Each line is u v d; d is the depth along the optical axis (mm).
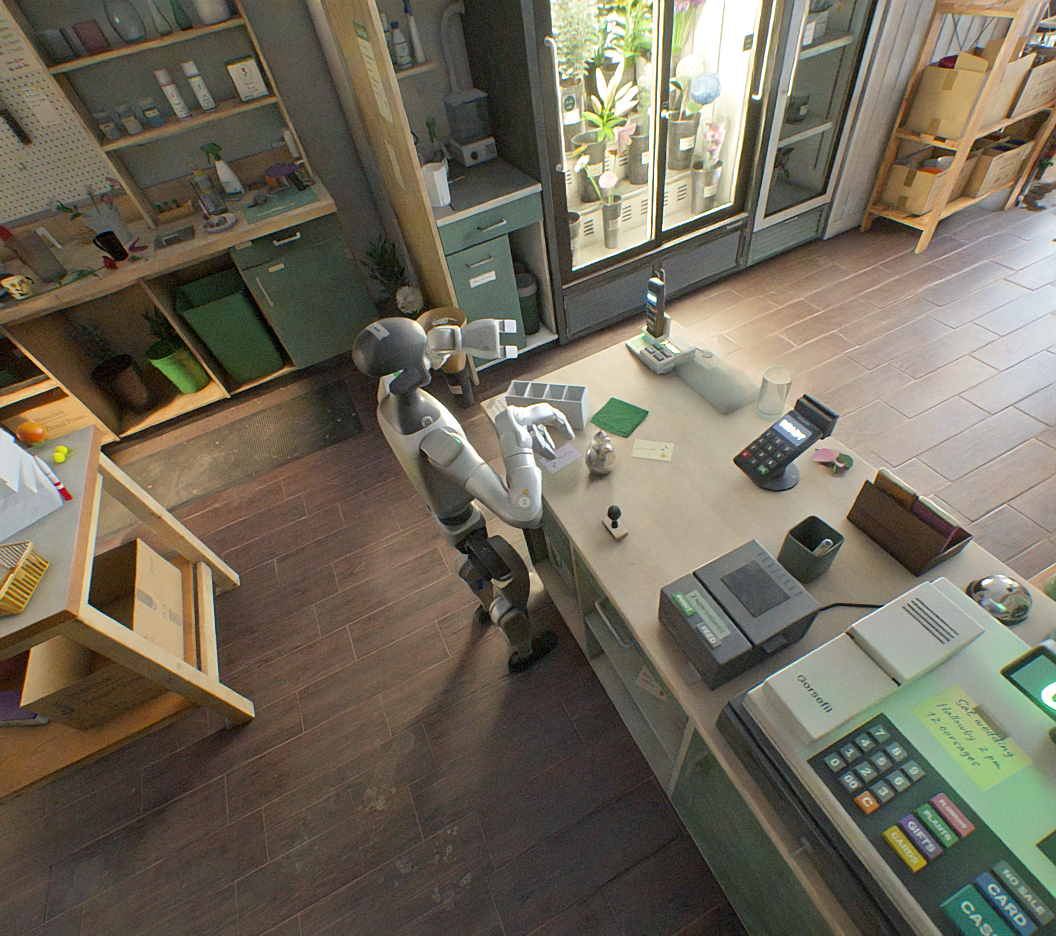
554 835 1536
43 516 1424
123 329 3121
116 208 2543
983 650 694
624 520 1090
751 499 1078
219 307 2731
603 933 1380
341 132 2969
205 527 2537
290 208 2583
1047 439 2158
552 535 1378
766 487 1085
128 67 2444
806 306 2955
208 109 2536
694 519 1067
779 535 1015
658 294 1311
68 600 1226
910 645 664
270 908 1521
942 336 2639
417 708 1829
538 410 1106
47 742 1680
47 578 1277
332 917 1486
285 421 2971
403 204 2602
